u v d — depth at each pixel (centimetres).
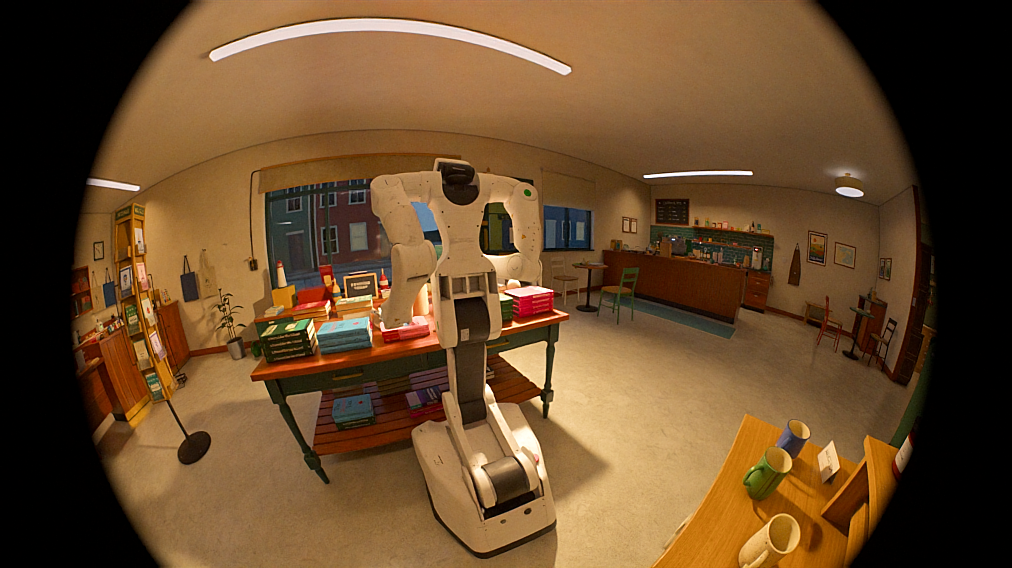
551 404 172.1
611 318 353.1
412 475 107.9
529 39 119.1
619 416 151.4
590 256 510.1
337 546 55.9
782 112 86.3
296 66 87.8
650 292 438.1
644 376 196.7
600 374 207.8
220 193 160.5
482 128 305.8
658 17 65.1
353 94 163.3
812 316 241.9
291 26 44.6
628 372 206.4
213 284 179.4
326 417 117.8
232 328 208.7
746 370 172.1
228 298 181.7
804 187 204.0
